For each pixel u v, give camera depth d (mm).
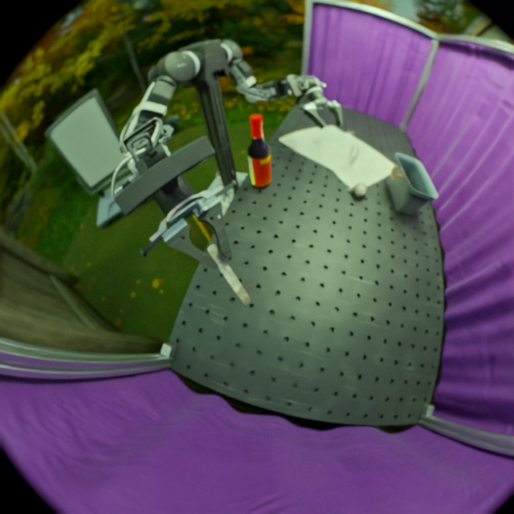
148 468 79
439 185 553
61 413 60
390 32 302
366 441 248
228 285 471
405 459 152
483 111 187
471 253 353
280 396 369
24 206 1905
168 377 344
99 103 627
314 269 487
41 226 1626
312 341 418
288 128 769
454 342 349
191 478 100
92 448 60
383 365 387
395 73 552
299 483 126
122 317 1148
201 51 256
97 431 87
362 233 530
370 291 462
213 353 406
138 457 87
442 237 517
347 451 224
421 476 92
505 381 125
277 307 450
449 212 490
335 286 469
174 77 252
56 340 310
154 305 1196
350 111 918
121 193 140
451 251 471
